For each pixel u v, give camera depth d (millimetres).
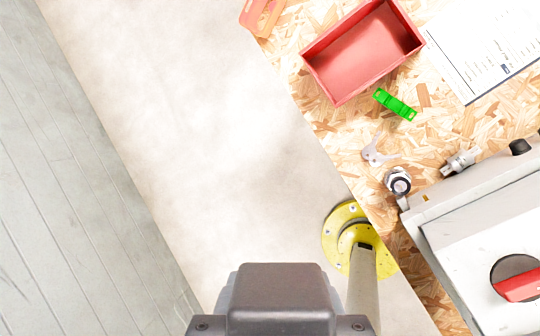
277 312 91
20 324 1005
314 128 599
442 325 591
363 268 1099
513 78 501
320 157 1411
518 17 486
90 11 1615
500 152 513
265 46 600
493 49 501
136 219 1604
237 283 108
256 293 100
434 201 447
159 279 1555
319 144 1403
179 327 1526
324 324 90
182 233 1674
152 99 1597
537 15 479
